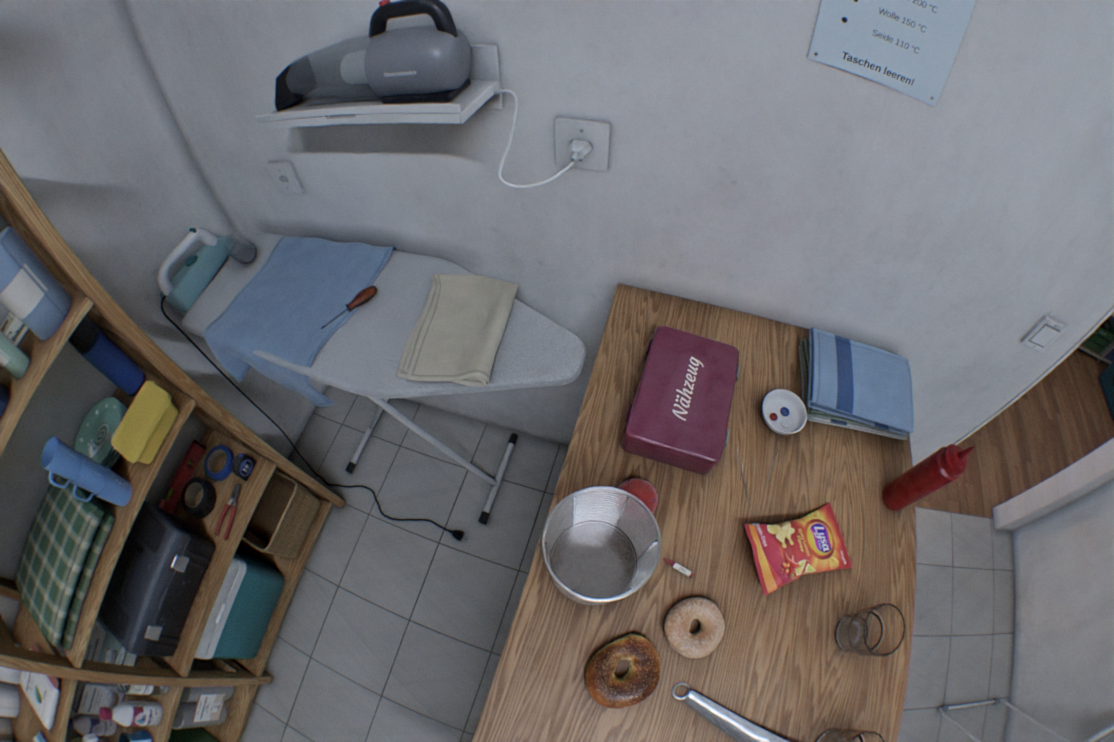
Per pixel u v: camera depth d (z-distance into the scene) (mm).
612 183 692
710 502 620
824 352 703
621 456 668
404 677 1148
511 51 541
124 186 693
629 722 444
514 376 755
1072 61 215
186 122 770
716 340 792
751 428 688
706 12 424
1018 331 581
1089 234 362
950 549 1270
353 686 1112
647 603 540
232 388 1248
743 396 723
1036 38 232
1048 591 892
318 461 1593
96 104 528
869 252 619
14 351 360
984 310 591
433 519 1475
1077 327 491
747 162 583
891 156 477
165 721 604
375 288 862
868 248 614
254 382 1352
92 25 415
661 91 537
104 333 720
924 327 687
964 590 1157
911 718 913
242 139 793
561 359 774
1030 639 874
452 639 1234
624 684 455
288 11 517
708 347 707
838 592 521
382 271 915
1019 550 1157
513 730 440
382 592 1315
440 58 466
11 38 234
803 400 705
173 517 885
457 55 486
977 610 1093
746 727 419
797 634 493
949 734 823
